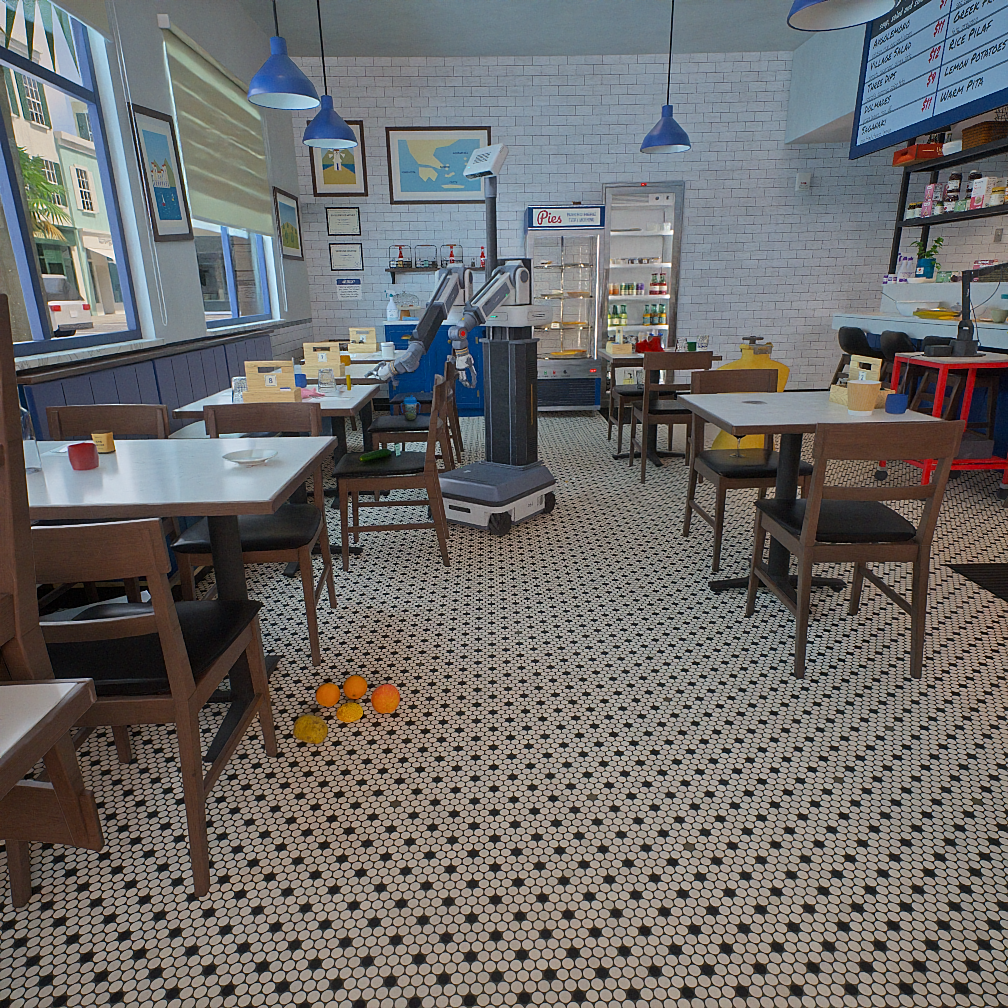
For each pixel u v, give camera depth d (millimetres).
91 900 1487
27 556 937
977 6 3914
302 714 2099
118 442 2216
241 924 1420
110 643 1579
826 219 6834
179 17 4141
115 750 1958
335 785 1799
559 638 2519
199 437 3453
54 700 828
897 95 4637
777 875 1513
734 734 1975
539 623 2633
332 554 3351
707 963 1323
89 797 1062
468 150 6553
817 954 1341
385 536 3582
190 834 1461
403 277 6871
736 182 6715
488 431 3828
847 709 2086
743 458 3125
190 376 3959
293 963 1337
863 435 2011
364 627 2625
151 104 3748
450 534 3595
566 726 2019
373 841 1617
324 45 6035
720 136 6599
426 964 1328
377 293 6907
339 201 6663
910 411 2515
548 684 2231
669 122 4403
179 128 4035
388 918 1423
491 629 2593
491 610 2745
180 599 2872
